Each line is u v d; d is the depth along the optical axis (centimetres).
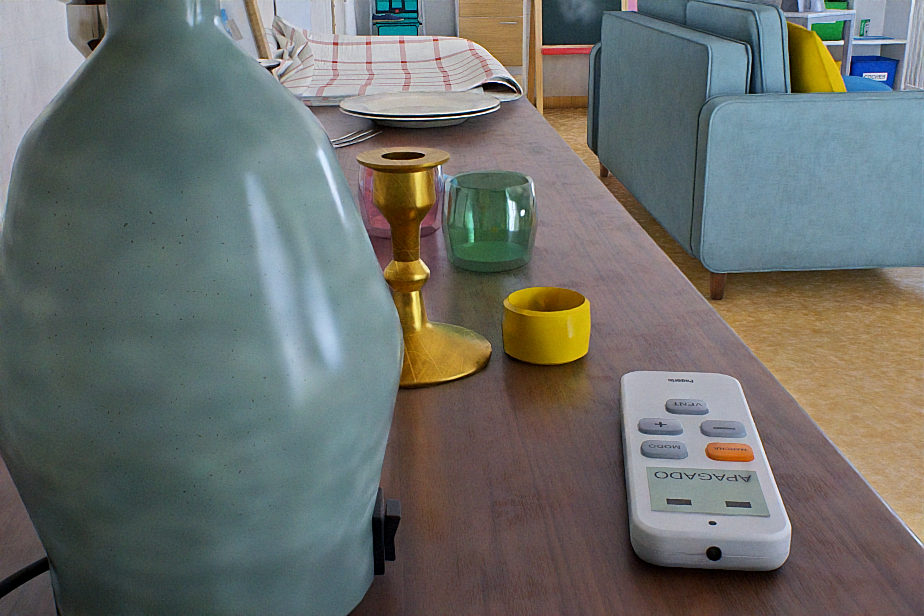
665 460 41.5
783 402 50.9
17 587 37.0
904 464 216.6
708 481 39.8
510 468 44.8
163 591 30.6
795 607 35.4
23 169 29.1
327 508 31.6
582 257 74.4
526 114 135.3
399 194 52.6
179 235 27.7
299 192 29.5
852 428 232.6
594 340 59.0
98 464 28.3
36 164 28.6
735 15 315.5
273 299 28.7
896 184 301.1
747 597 35.9
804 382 256.8
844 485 43.2
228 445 28.3
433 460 45.6
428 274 55.3
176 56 29.0
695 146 307.4
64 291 27.9
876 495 42.4
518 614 35.1
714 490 39.2
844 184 300.2
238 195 28.2
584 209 87.6
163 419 27.7
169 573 30.2
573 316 54.8
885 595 36.0
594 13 622.8
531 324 54.8
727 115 293.1
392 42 181.2
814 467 44.7
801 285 328.1
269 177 28.8
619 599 35.9
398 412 50.3
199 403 27.8
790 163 296.7
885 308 307.1
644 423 44.2
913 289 323.2
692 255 323.4
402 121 124.3
